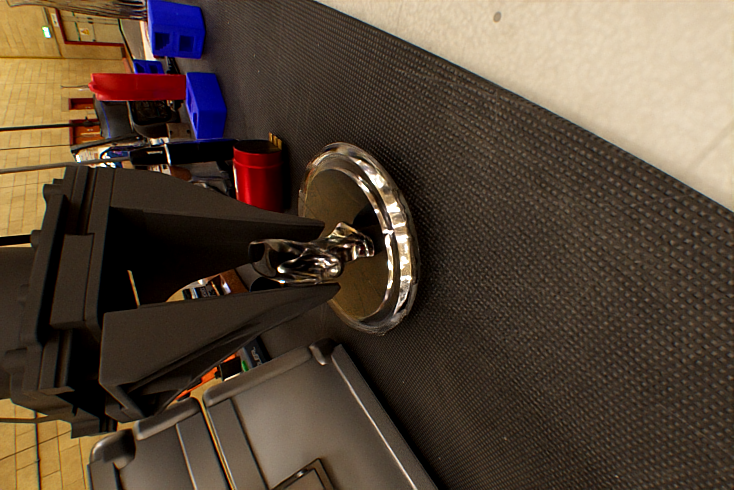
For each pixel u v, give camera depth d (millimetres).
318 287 125
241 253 145
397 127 132
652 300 76
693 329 70
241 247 141
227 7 253
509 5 89
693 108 64
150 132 552
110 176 107
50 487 3409
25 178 6809
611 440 92
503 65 95
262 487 148
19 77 10053
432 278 138
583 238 86
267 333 415
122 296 126
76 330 88
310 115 187
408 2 116
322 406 187
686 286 69
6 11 10131
